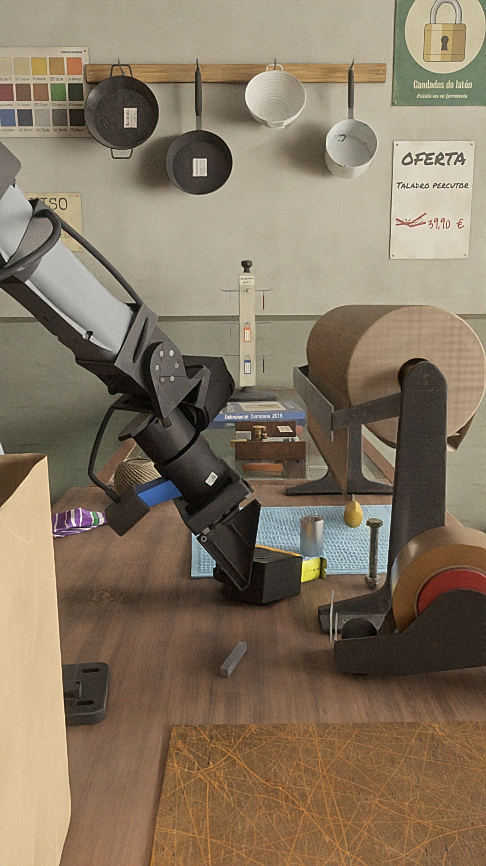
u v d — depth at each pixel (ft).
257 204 8.063
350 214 8.098
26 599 1.035
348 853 1.283
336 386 2.466
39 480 1.168
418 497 2.155
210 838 1.321
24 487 1.046
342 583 2.532
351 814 1.381
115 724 1.690
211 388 2.277
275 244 8.159
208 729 1.660
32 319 8.306
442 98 7.838
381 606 2.230
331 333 2.747
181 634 2.149
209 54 7.727
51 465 8.681
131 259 8.175
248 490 2.181
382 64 7.719
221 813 1.386
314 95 7.827
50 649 1.222
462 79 7.800
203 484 2.209
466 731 1.646
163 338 2.045
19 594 0.993
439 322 2.148
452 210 8.091
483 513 8.877
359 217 8.106
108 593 2.458
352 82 7.551
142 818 1.380
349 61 7.758
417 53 7.739
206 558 2.762
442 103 7.849
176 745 1.601
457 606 1.789
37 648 1.103
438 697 1.796
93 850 1.300
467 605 1.783
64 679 1.834
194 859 1.271
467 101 7.848
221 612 2.301
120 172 7.973
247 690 1.835
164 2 7.614
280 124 7.442
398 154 7.957
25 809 0.999
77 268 1.748
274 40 7.705
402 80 7.795
